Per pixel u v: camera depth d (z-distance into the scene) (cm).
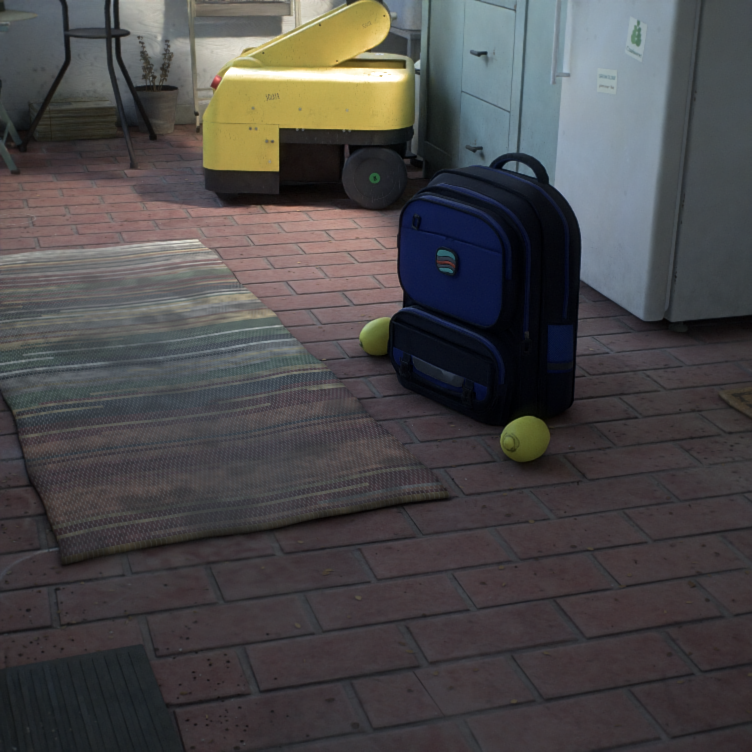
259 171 370.3
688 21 252.7
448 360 234.9
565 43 296.6
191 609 173.7
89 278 307.2
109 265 317.4
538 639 168.1
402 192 373.2
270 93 362.3
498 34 344.0
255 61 371.7
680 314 275.9
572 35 292.9
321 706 153.8
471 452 221.5
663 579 183.1
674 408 241.5
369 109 363.2
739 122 263.9
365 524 196.6
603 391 248.5
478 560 187.1
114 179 405.1
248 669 161.0
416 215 234.6
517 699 156.0
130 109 484.7
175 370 252.9
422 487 206.6
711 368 261.2
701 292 275.5
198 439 222.8
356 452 218.5
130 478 208.2
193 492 204.1
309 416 232.6
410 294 241.3
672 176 263.6
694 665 163.7
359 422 230.2
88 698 153.5
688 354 268.6
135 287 301.5
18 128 475.1
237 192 372.5
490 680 159.5
